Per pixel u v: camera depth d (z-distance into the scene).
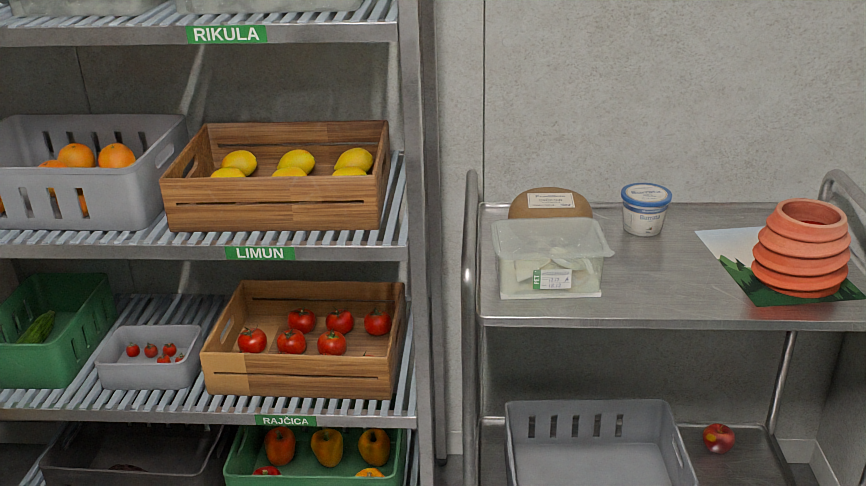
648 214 1.630
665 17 1.659
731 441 1.951
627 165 1.826
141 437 2.157
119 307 2.009
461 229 1.937
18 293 1.872
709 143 1.787
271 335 1.864
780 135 1.767
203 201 1.455
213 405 1.662
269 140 1.704
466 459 1.561
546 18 1.677
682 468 1.800
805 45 1.668
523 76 1.741
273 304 1.918
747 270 1.530
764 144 1.779
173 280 2.068
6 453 2.355
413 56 1.252
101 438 2.128
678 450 2.001
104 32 1.266
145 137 1.875
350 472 2.018
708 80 1.718
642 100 1.749
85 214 1.530
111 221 1.491
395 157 1.782
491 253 1.620
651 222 1.641
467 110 1.788
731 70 1.704
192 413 1.650
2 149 1.689
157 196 1.549
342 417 1.627
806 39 1.662
